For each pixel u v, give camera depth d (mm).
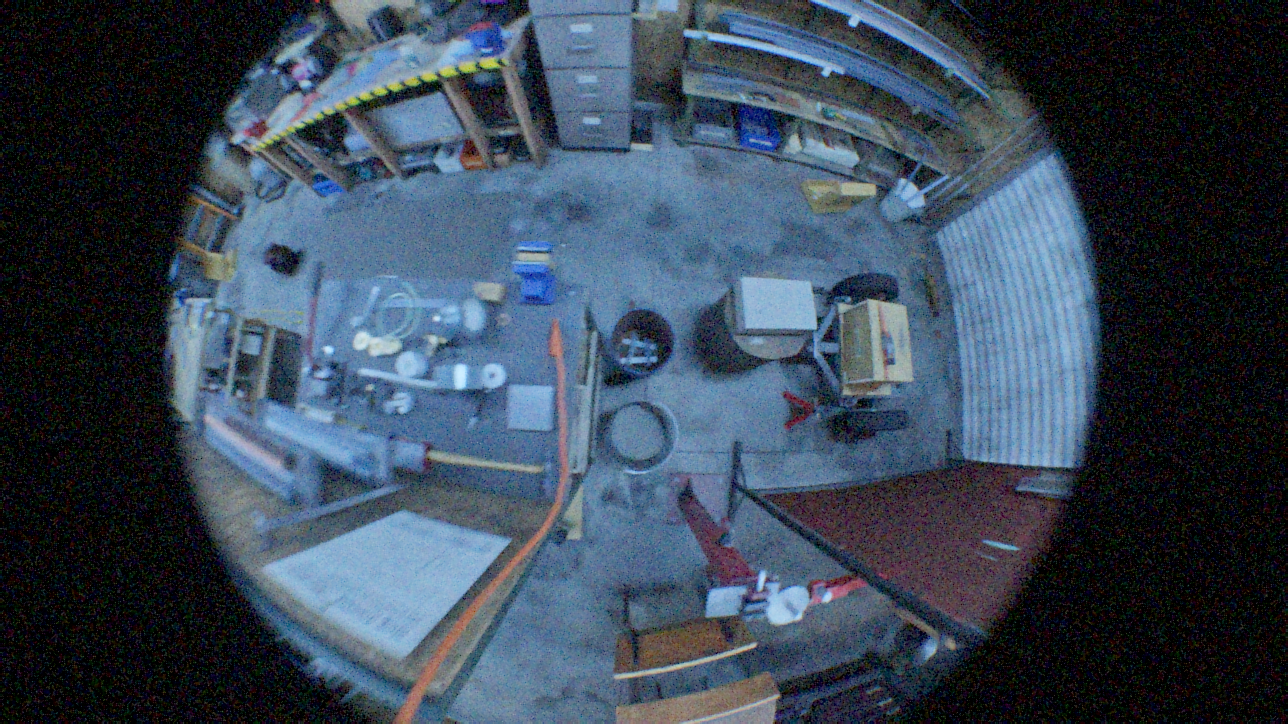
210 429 286
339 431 493
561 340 707
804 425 1504
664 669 789
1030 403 890
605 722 1066
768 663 1179
